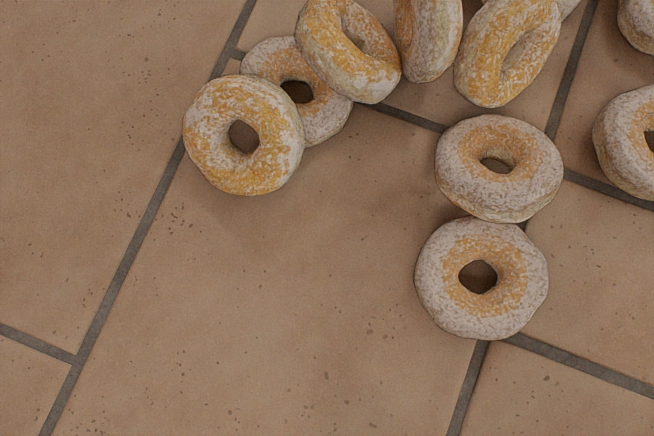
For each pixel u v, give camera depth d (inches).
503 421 16.52
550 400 16.64
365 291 17.42
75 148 18.55
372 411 16.62
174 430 16.55
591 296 17.31
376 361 16.94
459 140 16.92
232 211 18.03
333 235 17.82
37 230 17.94
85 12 19.70
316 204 18.06
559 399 16.64
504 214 15.67
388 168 18.31
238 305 17.35
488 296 16.22
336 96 17.50
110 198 18.15
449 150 16.68
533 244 16.39
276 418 16.60
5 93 19.03
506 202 15.44
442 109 18.74
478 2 19.63
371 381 16.81
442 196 18.08
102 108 18.87
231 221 17.96
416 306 17.30
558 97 18.89
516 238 16.34
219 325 17.22
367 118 18.71
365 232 17.84
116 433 16.54
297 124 16.25
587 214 17.89
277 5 19.67
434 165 17.17
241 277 17.55
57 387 16.85
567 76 19.06
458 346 17.02
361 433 16.49
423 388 16.76
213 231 17.89
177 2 19.75
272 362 16.96
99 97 18.96
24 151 18.55
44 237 17.88
